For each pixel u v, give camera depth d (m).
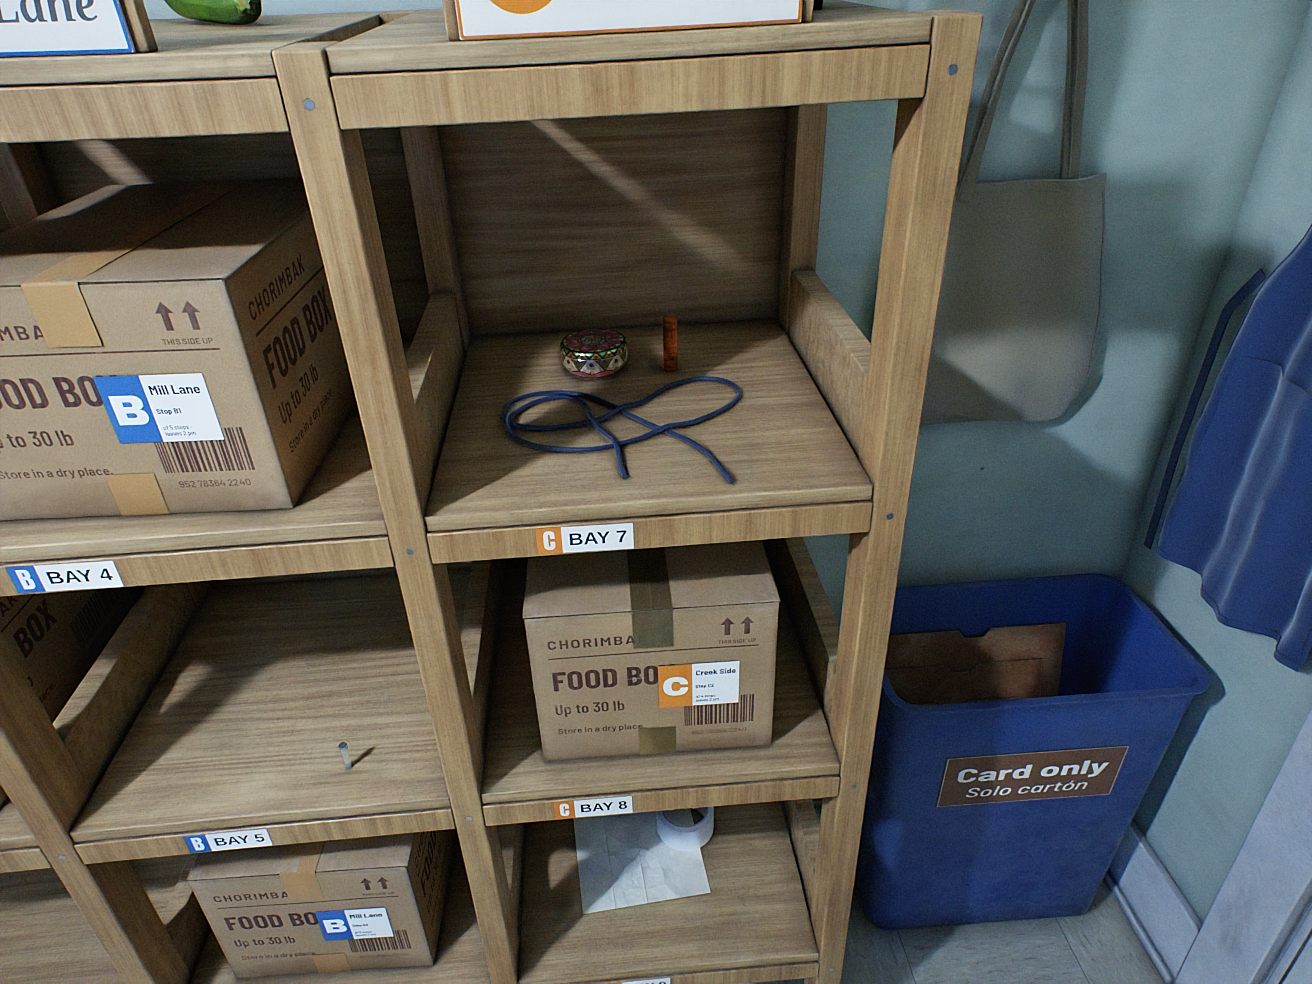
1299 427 1.147
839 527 0.908
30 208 1.096
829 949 1.320
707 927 1.373
